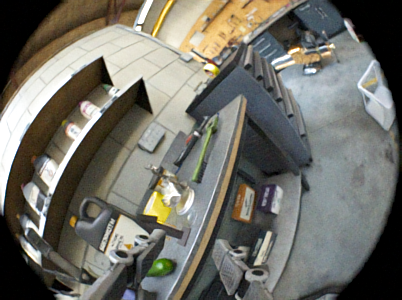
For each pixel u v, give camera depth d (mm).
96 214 432
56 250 200
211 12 1711
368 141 294
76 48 497
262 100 539
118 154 574
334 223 379
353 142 446
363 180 285
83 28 849
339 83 629
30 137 202
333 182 536
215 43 2451
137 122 669
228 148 317
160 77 836
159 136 669
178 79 915
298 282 298
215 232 267
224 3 1399
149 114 718
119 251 54
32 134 211
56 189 235
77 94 437
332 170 582
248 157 960
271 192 622
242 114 398
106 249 261
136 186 578
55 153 381
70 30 596
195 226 239
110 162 543
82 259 287
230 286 51
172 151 712
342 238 256
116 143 582
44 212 166
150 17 2037
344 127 557
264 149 815
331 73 743
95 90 574
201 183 329
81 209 284
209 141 404
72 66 483
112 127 561
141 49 831
